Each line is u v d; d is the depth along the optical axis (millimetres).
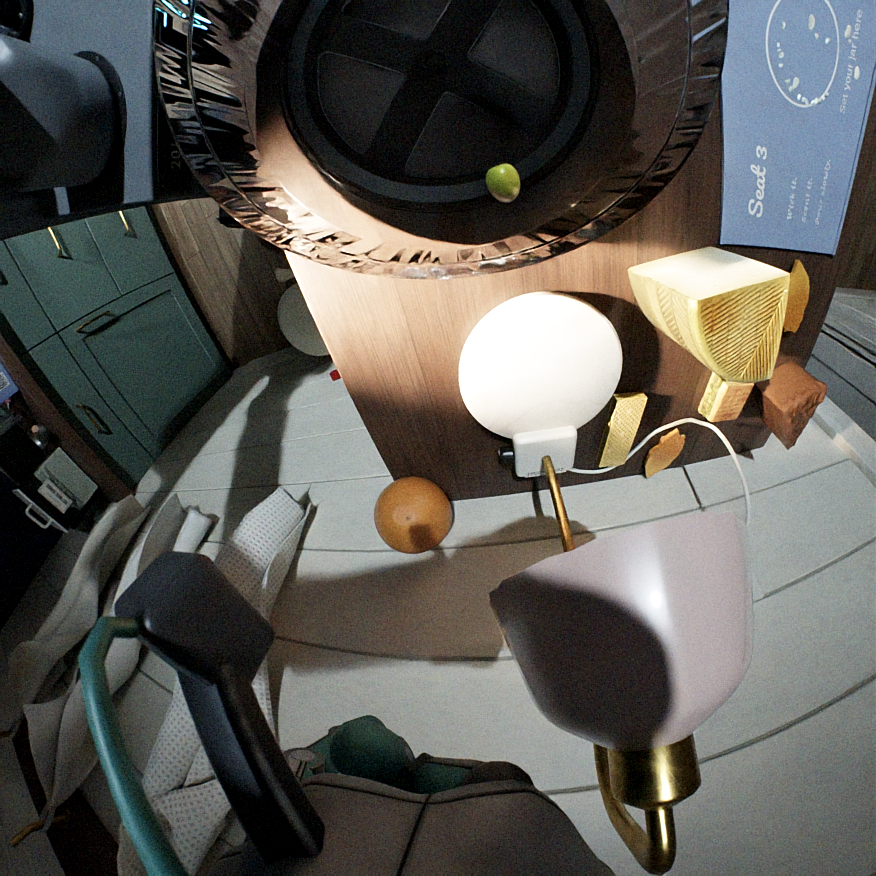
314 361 1024
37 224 147
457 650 265
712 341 142
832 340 593
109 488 595
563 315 214
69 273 439
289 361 1118
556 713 71
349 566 374
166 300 859
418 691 237
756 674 138
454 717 211
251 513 362
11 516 414
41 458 522
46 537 537
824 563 167
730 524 72
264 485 552
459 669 249
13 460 413
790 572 187
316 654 282
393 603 322
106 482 571
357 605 327
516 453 308
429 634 285
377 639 290
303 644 296
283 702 236
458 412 310
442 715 214
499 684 229
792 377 204
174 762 120
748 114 81
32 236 292
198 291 1041
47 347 407
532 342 233
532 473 325
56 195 135
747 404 270
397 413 315
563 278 210
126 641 245
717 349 145
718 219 149
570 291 217
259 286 1050
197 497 573
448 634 281
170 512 459
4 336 277
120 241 600
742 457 325
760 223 136
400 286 224
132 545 488
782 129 76
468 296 227
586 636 73
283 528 380
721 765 95
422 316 241
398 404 307
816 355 692
